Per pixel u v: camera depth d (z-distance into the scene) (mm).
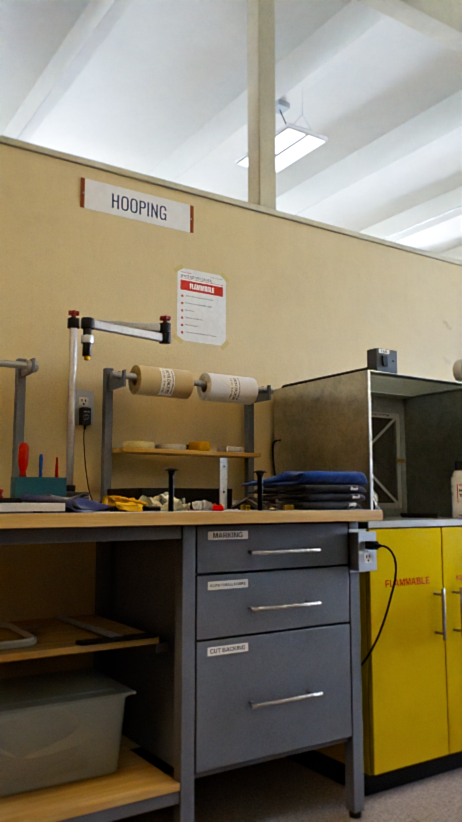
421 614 2383
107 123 5682
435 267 3492
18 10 4368
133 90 5223
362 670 2274
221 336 2763
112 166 2565
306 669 2048
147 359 2579
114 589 2307
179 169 6016
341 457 2475
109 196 2561
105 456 2385
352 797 2101
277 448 2787
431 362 3405
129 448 2345
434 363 3416
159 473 2557
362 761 2124
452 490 2712
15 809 1648
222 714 1884
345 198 7094
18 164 2390
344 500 2129
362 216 7545
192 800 1812
